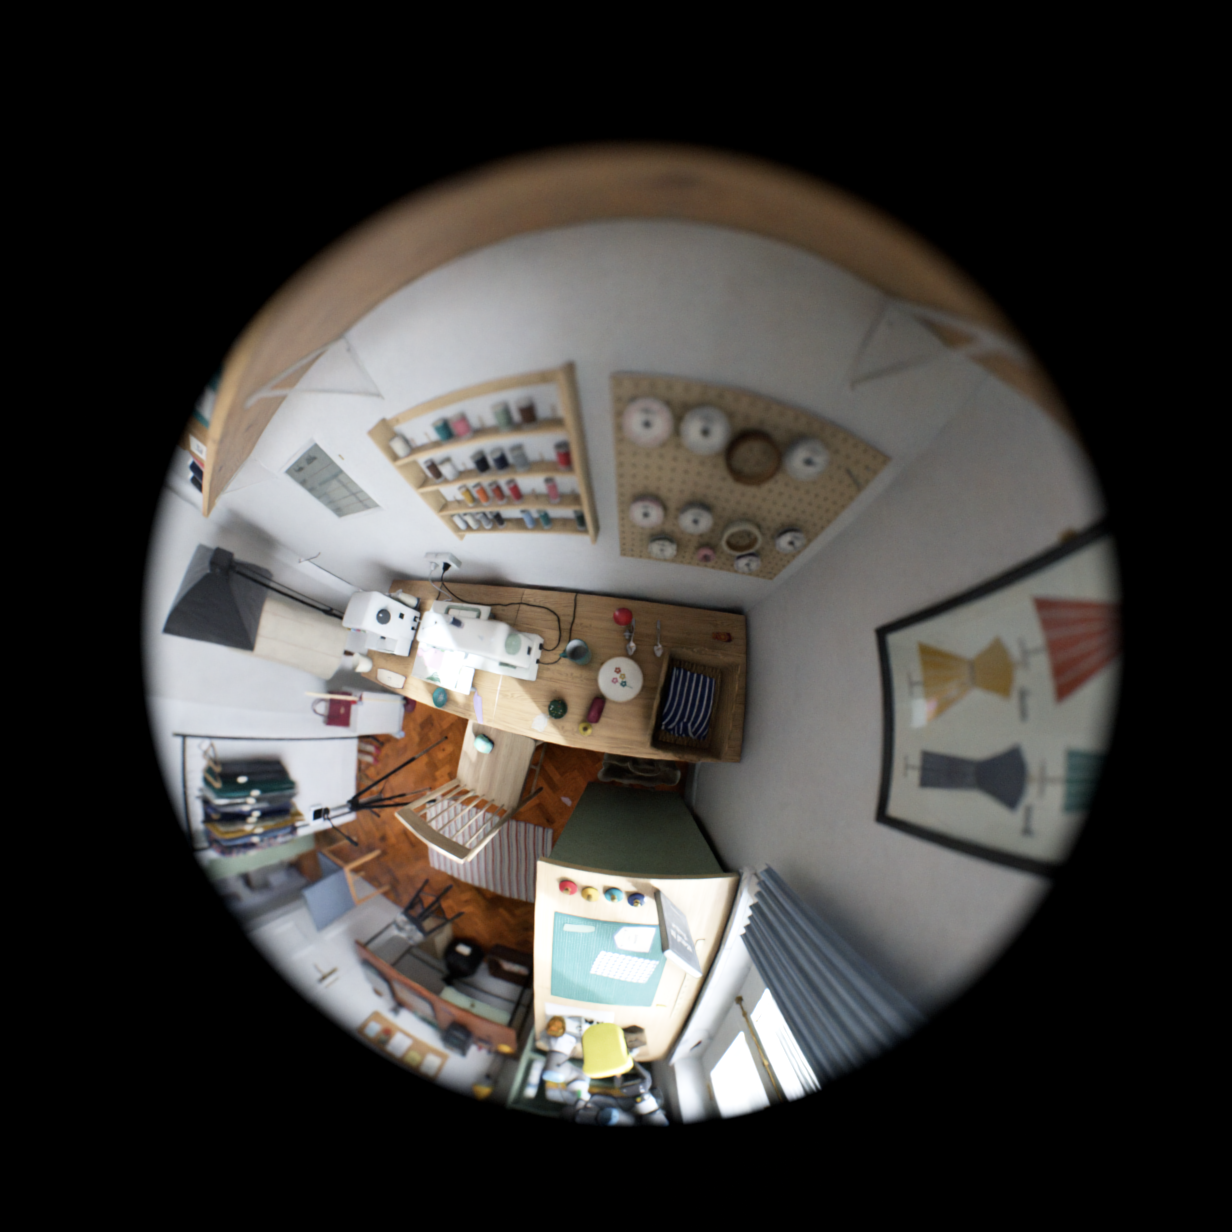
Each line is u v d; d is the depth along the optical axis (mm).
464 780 935
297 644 603
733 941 361
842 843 256
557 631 886
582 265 83
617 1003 270
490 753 991
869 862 183
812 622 525
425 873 985
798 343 133
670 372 217
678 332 161
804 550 521
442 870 1018
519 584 991
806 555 537
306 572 811
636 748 762
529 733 768
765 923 257
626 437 319
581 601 925
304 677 826
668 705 786
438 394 218
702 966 349
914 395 108
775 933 222
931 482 171
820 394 184
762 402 219
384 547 702
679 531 538
